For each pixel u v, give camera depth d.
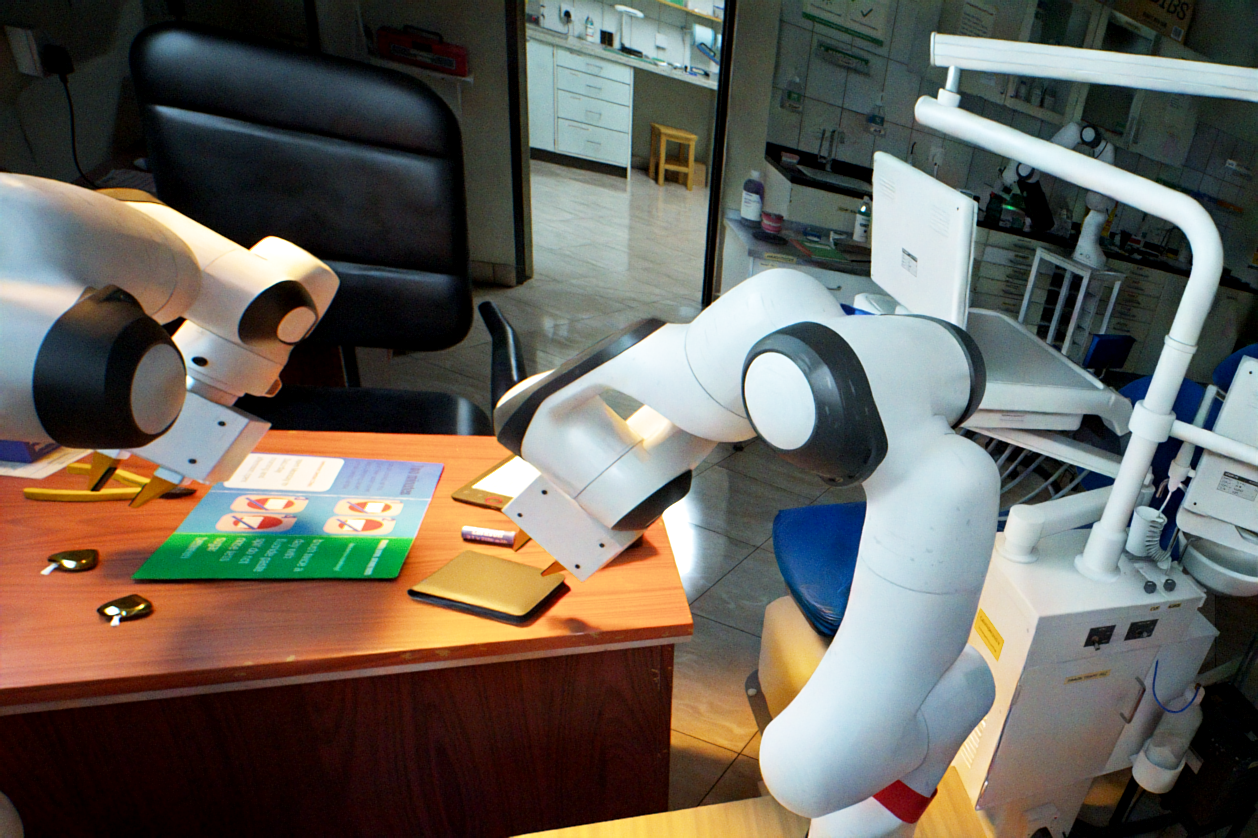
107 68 1.743
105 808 0.792
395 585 0.929
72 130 1.507
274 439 1.080
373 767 0.931
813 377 0.506
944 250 1.262
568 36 5.723
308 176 1.424
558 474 0.747
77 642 0.734
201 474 0.828
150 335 0.516
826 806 0.635
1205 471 1.364
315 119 1.396
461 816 1.039
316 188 1.437
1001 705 1.365
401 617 0.892
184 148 1.320
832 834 0.749
